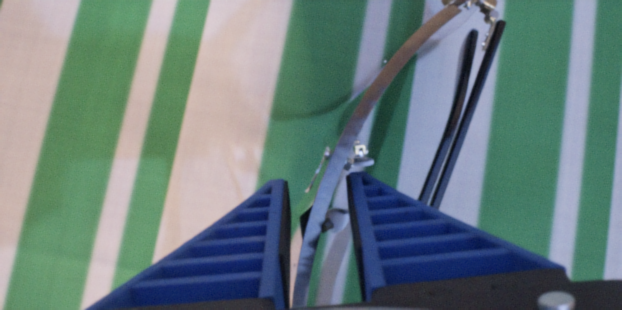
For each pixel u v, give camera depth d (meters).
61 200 0.302
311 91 0.316
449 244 0.199
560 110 0.318
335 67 0.318
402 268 0.188
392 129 0.313
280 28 0.321
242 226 0.222
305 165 0.309
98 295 0.295
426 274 0.188
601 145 0.315
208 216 0.303
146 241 0.300
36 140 0.307
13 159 0.305
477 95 0.285
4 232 0.299
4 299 0.293
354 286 0.299
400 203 0.232
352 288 0.299
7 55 0.315
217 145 0.309
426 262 0.187
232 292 0.188
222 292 0.188
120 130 0.309
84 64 0.315
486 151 0.313
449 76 0.319
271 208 0.234
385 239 0.211
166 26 0.320
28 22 0.318
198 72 0.316
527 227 0.307
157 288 0.188
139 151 0.308
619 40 0.326
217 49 0.318
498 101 0.318
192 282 0.188
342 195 0.307
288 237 0.232
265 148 0.310
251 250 0.211
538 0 0.328
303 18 0.322
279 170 0.308
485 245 0.197
